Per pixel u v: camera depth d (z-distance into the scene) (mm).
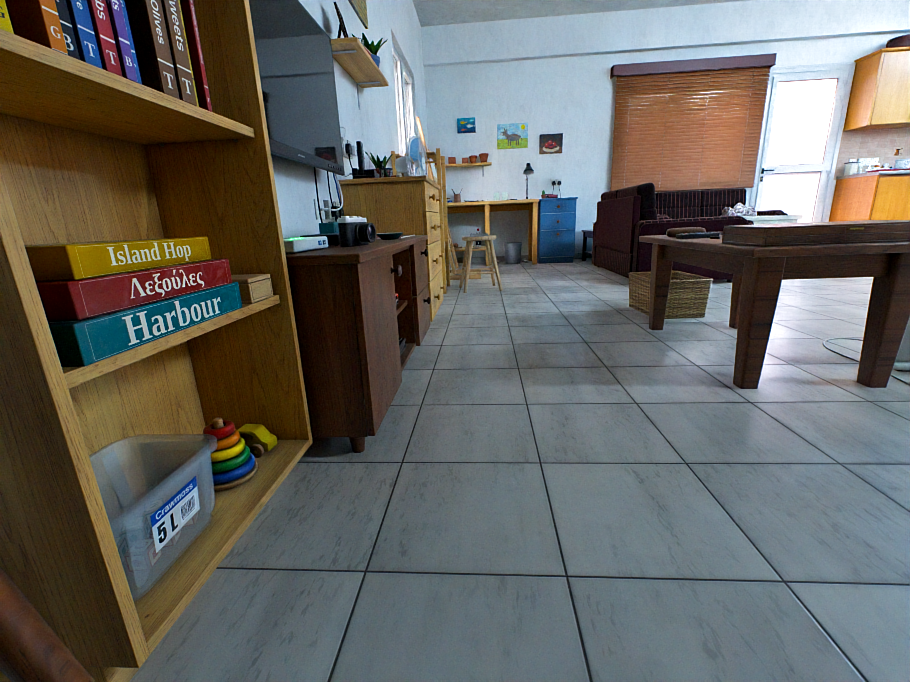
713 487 923
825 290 2992
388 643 610
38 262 484
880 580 678
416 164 2813
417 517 868
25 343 416
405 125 4207
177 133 792
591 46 5139
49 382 428
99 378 770
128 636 515
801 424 1172
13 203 635
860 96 5021
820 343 1851
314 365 1036
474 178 5736
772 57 5021
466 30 5187
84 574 493
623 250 3743
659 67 5130
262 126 855
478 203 5240
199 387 1027
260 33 1194
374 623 642
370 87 2774
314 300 991
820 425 1163
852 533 777
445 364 1788
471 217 5877
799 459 1011
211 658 600
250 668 584
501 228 5888
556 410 1320
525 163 5640
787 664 560
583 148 5540
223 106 850
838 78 5134
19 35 455
